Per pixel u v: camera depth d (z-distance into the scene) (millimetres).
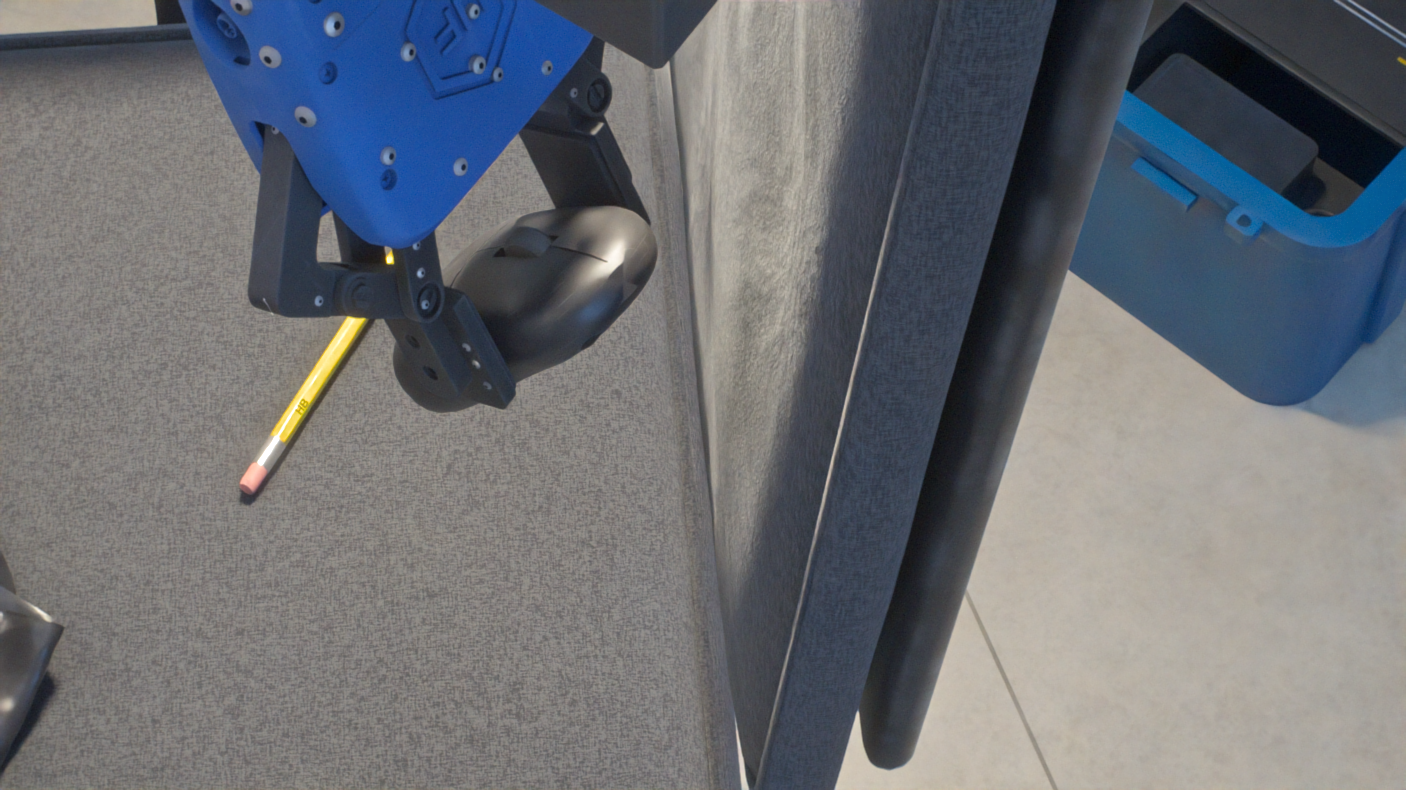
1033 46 669
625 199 853
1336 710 1630
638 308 1202
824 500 824
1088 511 1698
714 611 1136
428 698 1097
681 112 1088
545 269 823
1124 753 1614
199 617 1114
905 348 756
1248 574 1677
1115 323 1771
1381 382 1750
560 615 1121
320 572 1125
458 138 779
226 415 1162
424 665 1104
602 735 1096
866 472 801
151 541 1131
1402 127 1673
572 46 806
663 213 1239
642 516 1151
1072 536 1689
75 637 1108
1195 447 1723
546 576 1130
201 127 1247
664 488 1161
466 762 1086
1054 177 732
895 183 722
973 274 736
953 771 1607
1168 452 1721
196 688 1096
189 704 1092
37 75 1267
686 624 1132
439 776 1083
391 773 1083
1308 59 1699
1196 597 1668
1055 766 1609
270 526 1135
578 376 1180
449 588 1122
